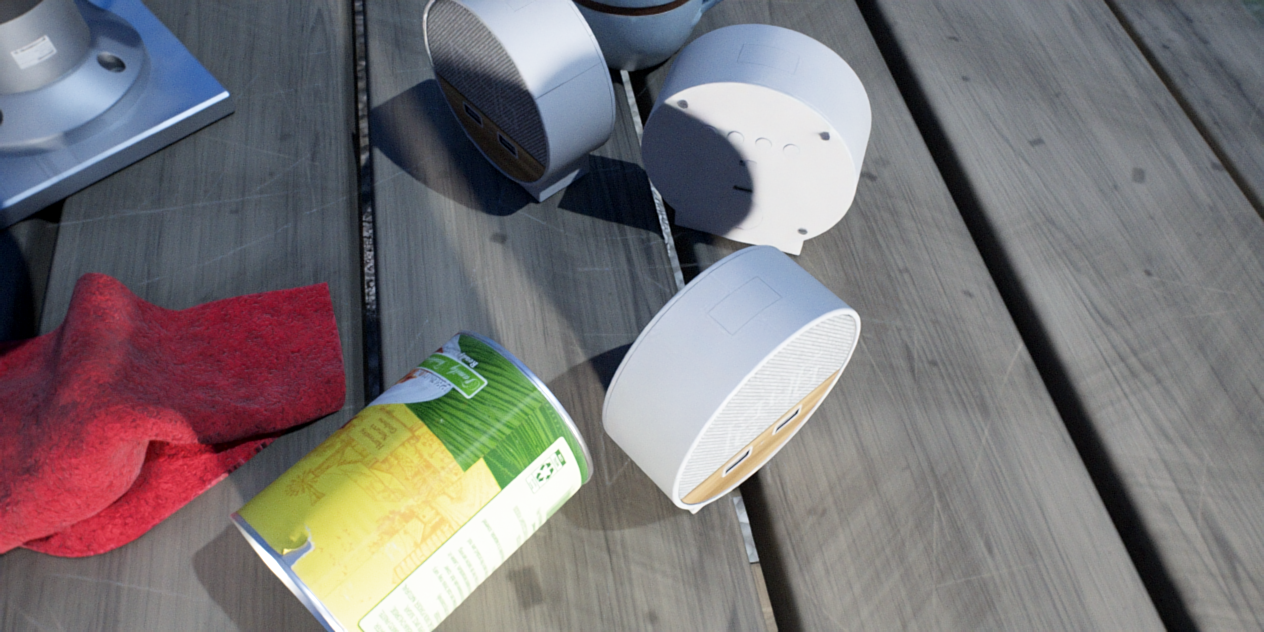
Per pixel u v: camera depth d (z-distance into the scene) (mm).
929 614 372
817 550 386
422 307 449
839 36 564
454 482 324
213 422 380
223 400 392
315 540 306
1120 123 528
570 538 386
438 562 320
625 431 347
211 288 452
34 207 471
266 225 475
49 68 472
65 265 458
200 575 375
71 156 478
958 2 584
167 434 367
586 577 378
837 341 361
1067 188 500
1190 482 406
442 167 499
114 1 546
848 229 481
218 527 386
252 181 491
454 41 446
